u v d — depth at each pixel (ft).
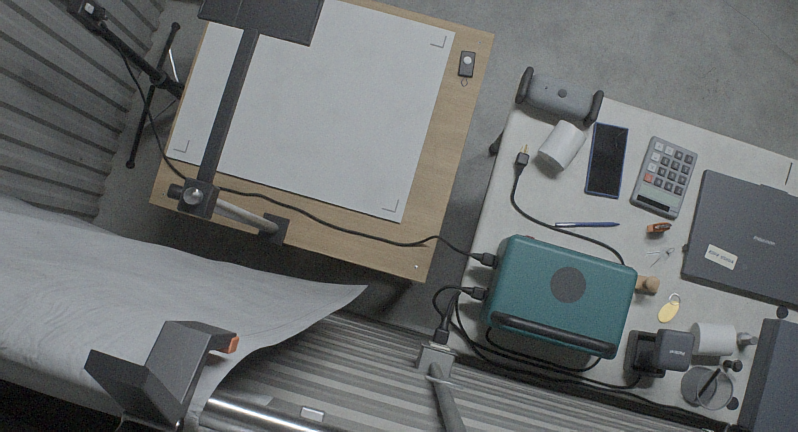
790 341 5.028
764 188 5.309
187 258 3.575
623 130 5.388
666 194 5.325
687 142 5.418
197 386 1.177
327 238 5.834
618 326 4.777
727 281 5.265
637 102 7.897
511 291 4.792
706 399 5.284
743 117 7.887
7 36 5.217
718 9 7.968
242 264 7.789
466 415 3.055
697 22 7.957
